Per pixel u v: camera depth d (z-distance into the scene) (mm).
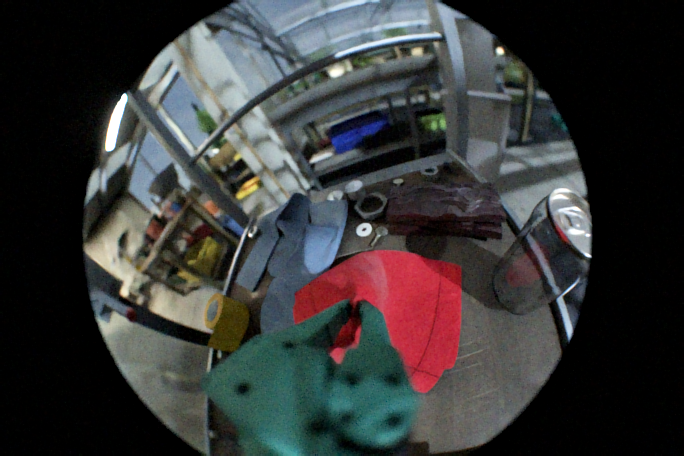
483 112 425
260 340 55
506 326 93
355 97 954
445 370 102
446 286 147
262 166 1124
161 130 175
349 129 1344
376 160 1670
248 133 967
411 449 60
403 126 1456
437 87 3361
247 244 365
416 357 115
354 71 775
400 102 3047
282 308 215
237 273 315
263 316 218
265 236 341
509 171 862
